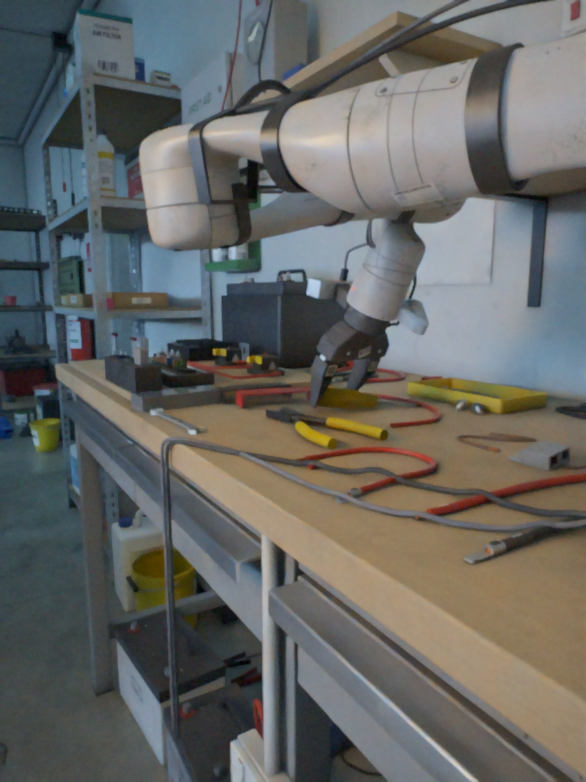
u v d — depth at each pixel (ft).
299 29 4.537
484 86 1.124
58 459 12.346
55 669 5.447
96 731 4.674
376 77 3.580
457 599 1.087
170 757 3.991
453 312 3.754
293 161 1.424
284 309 4.257
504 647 0.940
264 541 1.735
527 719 0.900
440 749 1.076
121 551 6.292
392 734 1.197
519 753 1.057
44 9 10.894
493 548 1.254
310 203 1.928
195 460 2.080
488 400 2.774
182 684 4.298
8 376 17.394
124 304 6.666
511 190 1.209
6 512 9.363
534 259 3.183
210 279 7.127
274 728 1.843
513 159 1.144
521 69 1.100
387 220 2.385
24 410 15.764
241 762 1.942
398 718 1.174
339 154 1.329
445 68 1.222
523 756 1.050
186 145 1.602
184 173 1.642
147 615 5.239
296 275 5.382
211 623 6.198
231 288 5.024
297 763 1.851
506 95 1.112
